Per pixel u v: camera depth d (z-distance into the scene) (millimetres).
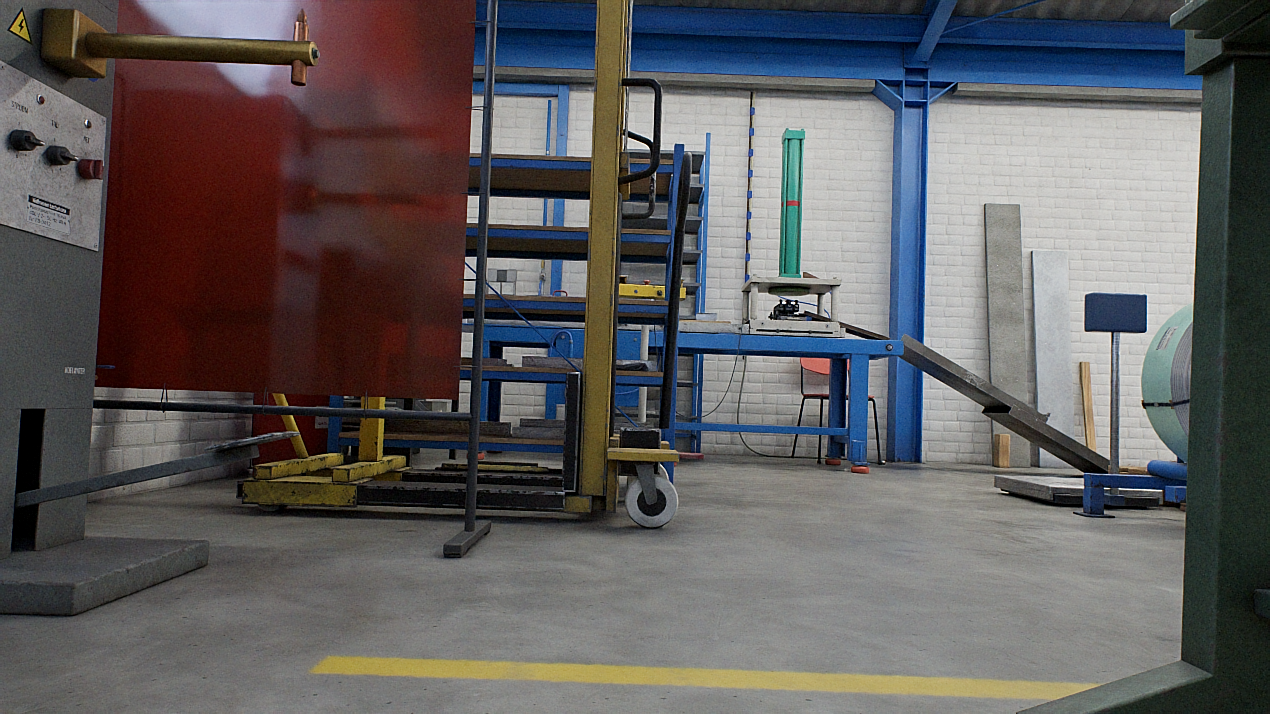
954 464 6014
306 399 3319
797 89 6168
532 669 1086
